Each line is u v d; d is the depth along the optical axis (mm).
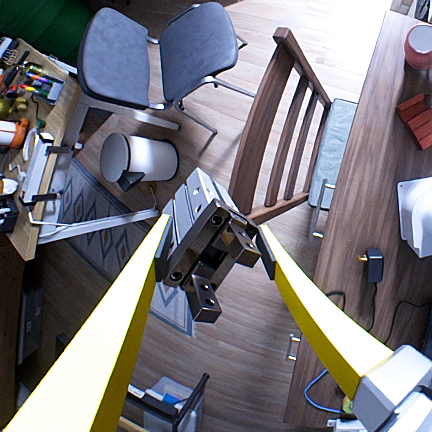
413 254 348
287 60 361
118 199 628
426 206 310
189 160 888
